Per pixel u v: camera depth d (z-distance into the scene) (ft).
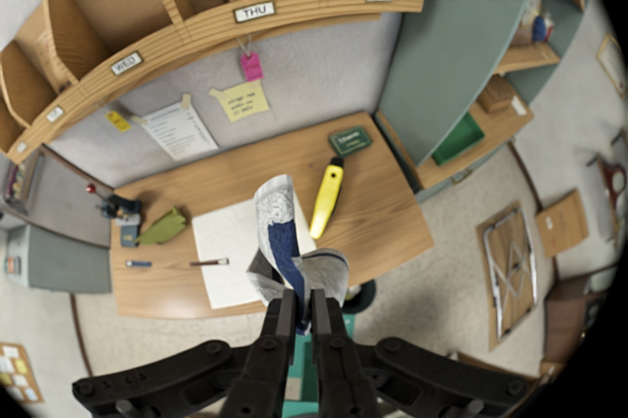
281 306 0.250
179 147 1.847
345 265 0.797
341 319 0.218
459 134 1.744
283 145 2.012
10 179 1.732
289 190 0.355
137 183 2.045
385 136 2.116
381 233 1.464
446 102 1.092
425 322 2.714
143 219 1.811
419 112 1.429
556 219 1.841
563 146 1.753
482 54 0.659
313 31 1.220
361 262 1.381
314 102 1.843
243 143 2.094
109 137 1.446
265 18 0.717
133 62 0.684
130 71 0.714
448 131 1.159
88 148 1.440
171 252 1.613
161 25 0.890
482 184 3.921
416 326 2.729
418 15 1.005
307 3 0.692
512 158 3.958
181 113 1.515
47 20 0.377
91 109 1.090
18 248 1.834
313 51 1.364
